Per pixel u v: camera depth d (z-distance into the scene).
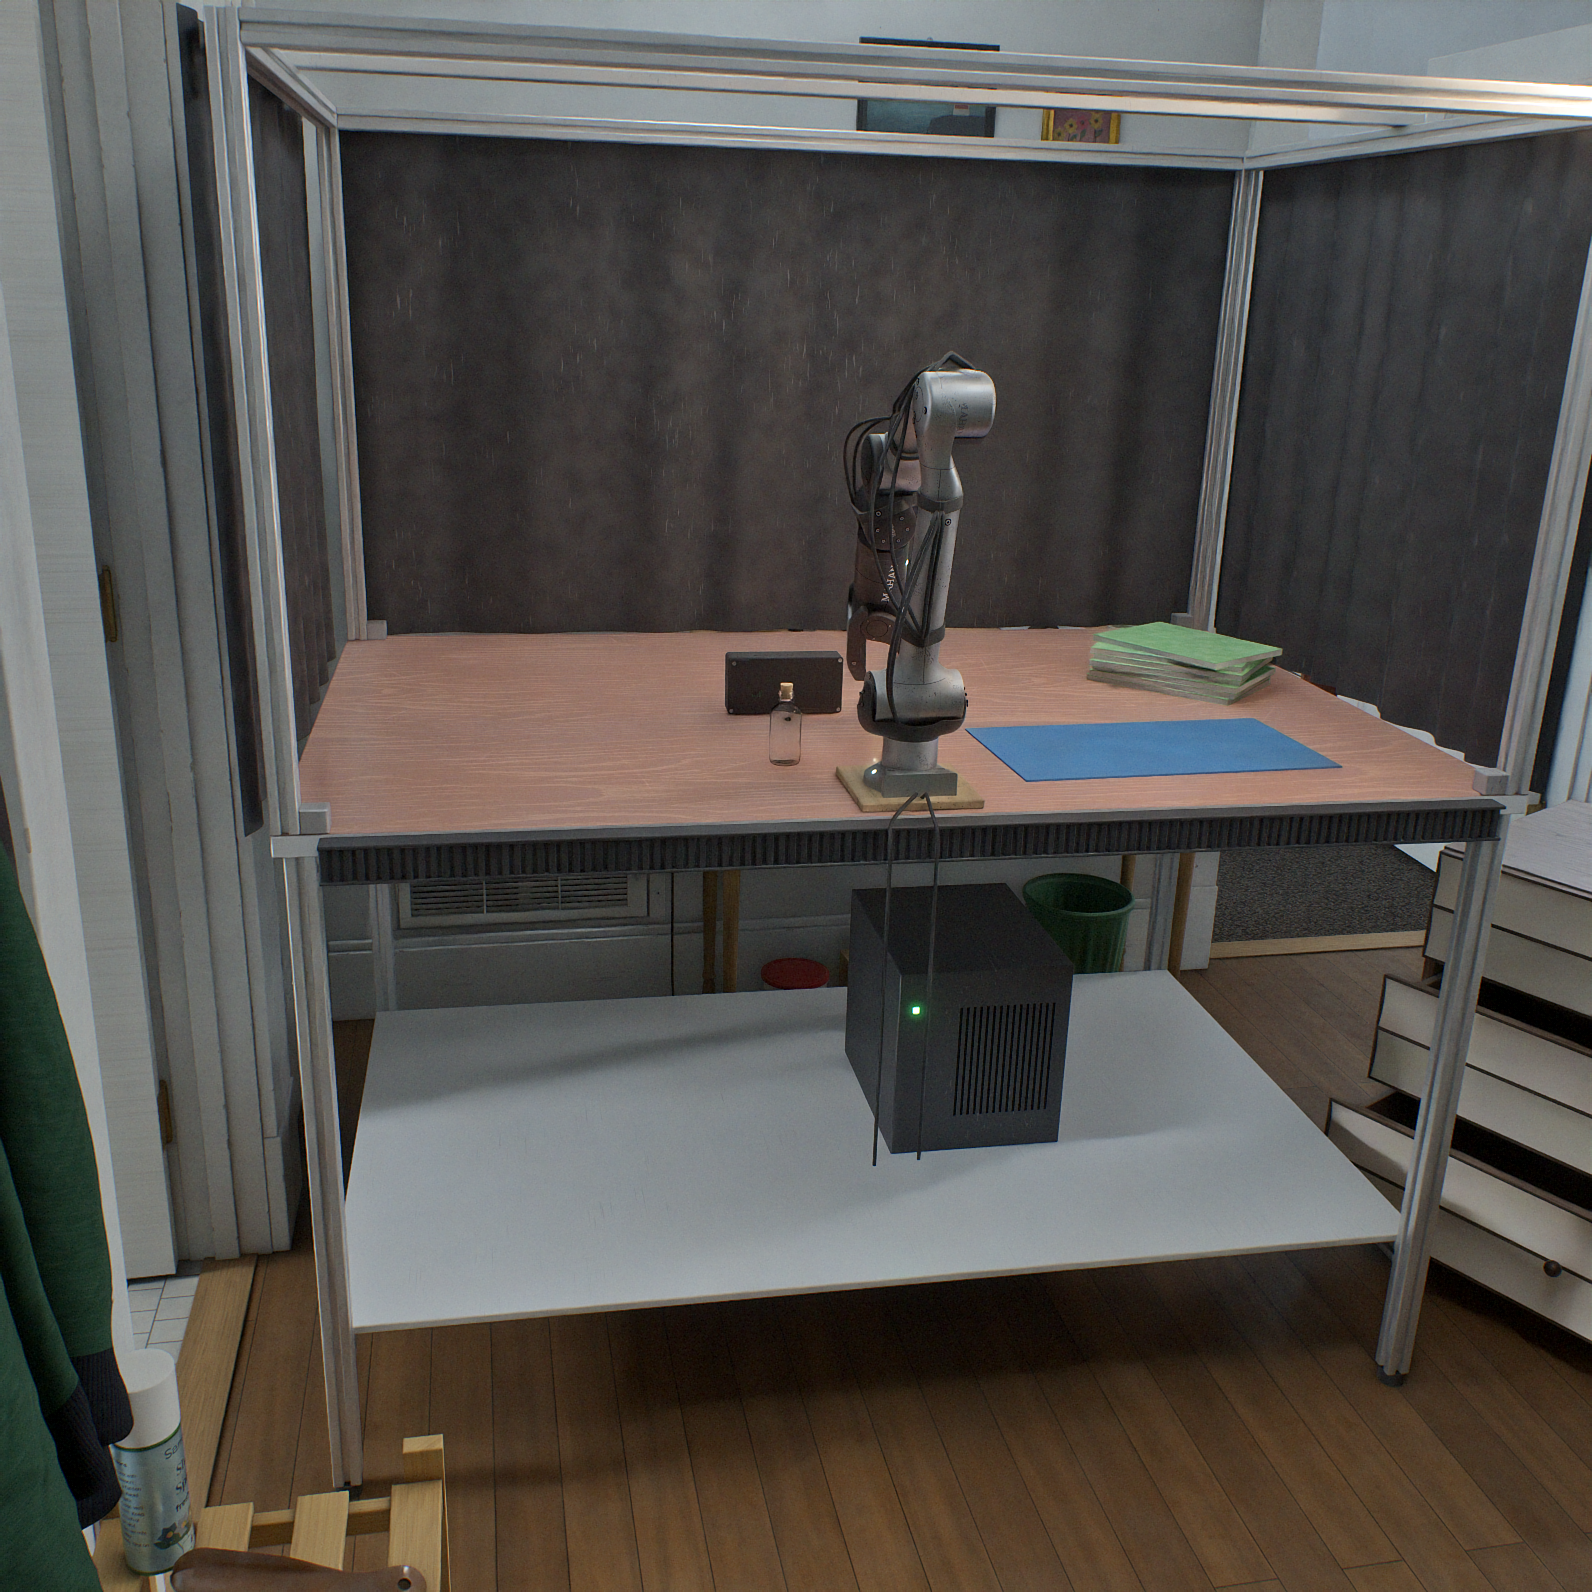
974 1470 2.008
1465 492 2.056
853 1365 2.195
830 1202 2.175
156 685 2.090
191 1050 2.272
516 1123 2.351
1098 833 1.784
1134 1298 2.359
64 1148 0.772
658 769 1.898
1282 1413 2.127
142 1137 2.248
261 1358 2.172
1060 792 1.858
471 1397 2.109
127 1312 1.364
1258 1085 2.532
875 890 2.506
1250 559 2.602
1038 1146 2.333
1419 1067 2.450
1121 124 2.915
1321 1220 2.169
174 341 1.972
